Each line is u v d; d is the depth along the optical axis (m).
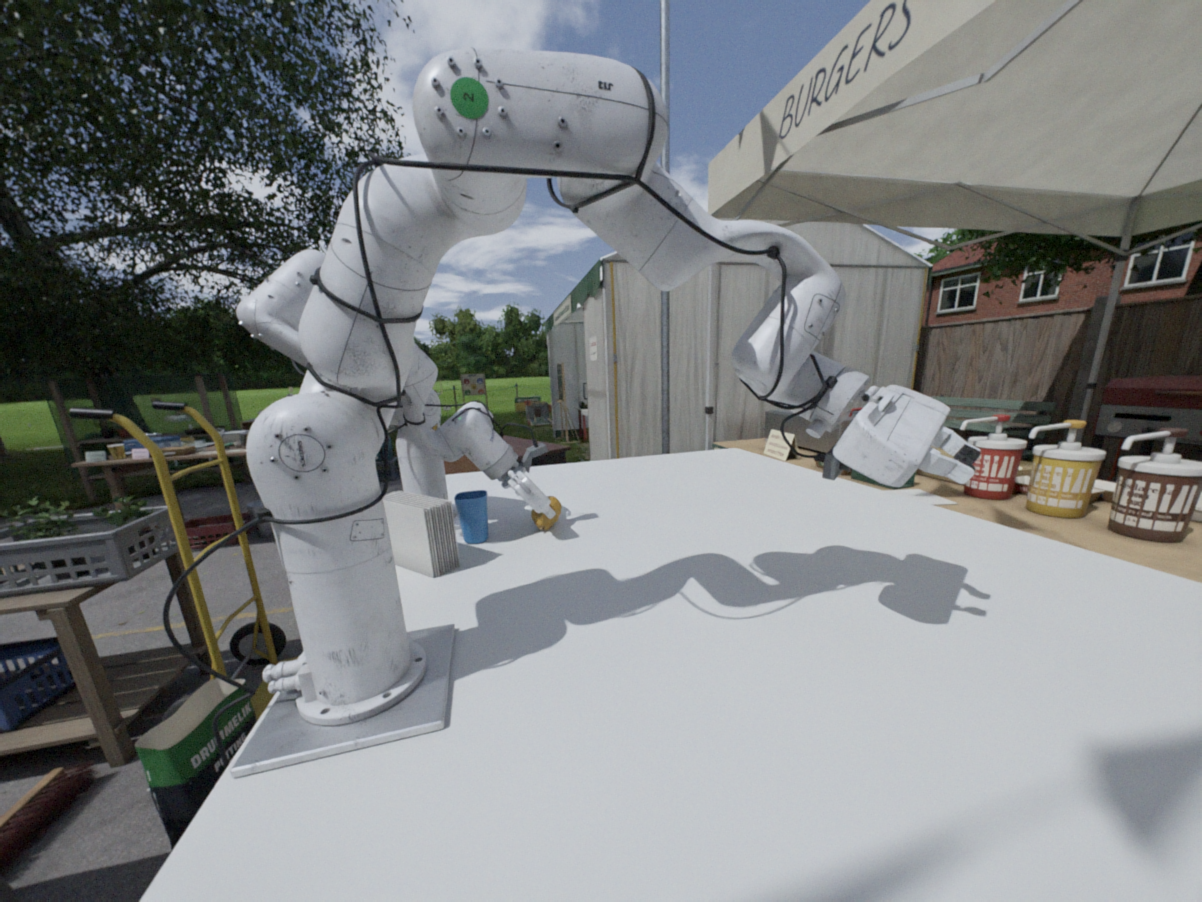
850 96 1.293
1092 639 0.510
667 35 2.087
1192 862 0.285
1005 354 3.690
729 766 0.366
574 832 0.318
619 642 0.538
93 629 2.192
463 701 0.450
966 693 0.435
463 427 0.795
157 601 2.454
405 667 0.466
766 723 0.408
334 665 0.413
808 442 2.062
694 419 3.850
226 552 3.132
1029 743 0.377
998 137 2.182
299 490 0.366
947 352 4.173
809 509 0.998
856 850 0.299
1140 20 1.731
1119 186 2.700
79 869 1.096
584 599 0.642
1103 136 2.279
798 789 0.344
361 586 0.410
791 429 2.175
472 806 0.340
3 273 4.006
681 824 0.321
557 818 0.329
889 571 0.692
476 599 0.654
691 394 3.788
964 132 2.127
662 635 0.549
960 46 1.753
